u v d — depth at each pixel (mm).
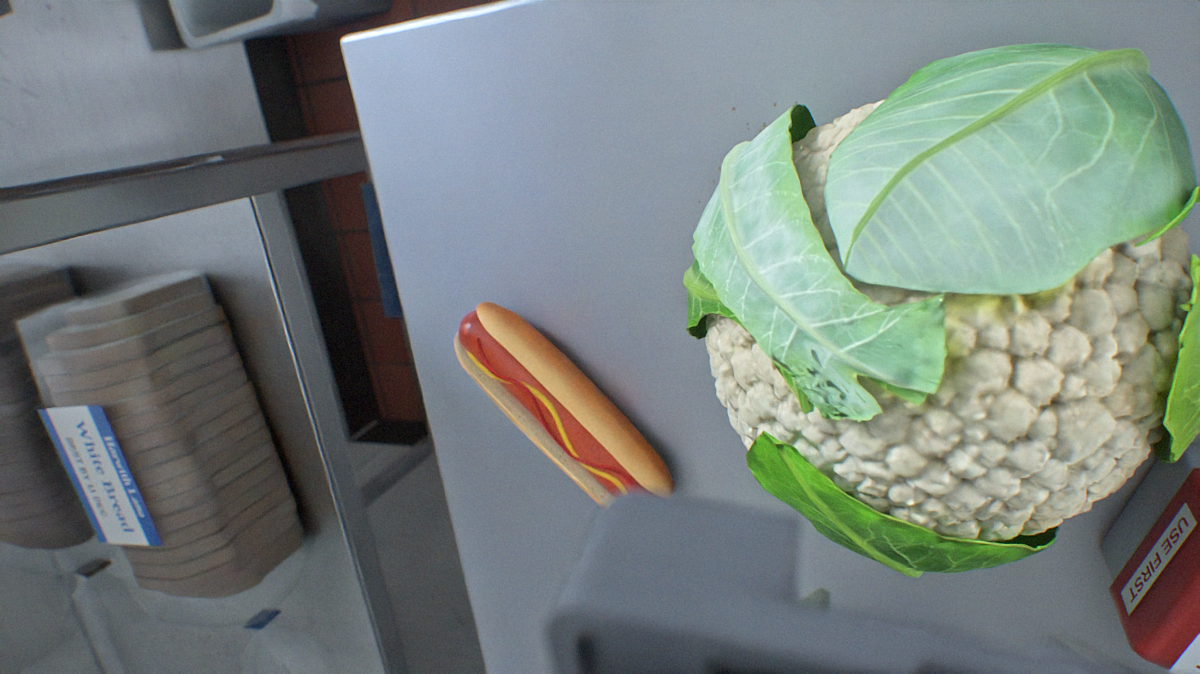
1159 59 270
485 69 373
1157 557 281
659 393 400
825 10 306
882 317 205
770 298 223
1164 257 216
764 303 226
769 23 316
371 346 1689
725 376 274
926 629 60
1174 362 217
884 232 205
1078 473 221
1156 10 266
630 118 354
